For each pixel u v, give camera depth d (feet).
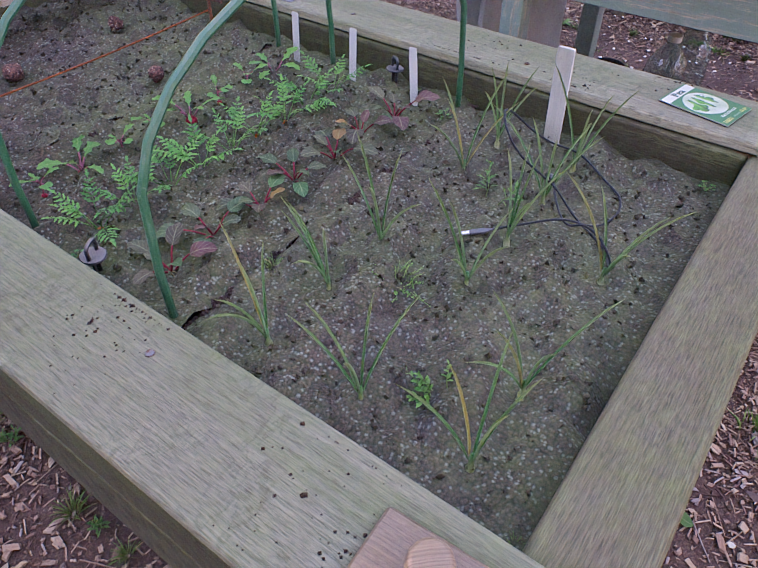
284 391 2.299
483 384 2.325
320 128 3.689
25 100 3.945
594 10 5.734
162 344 2.165
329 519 1.712
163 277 2.421
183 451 1.863
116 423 1.934
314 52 4.478
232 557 1.639
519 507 1.981
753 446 4.200
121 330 2.212
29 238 2.579
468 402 2.268
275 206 3.156
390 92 3.992
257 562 1.628
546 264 2.826
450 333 2.543
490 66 3.759
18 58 4.479
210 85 4.112
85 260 2.695
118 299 2.324
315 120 3.746
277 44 4.524
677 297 2.434
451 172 3.352
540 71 3.693
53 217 2.844
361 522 1.706
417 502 1.747
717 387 2.122
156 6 5.138
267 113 3.631
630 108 3.391
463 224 3.018
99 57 4.160
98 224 3.110
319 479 1.798
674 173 3.322
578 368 2.350
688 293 2.450
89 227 3.088
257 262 2.915
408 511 1.728
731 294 2.446
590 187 3.258
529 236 3.011
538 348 2.503
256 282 2.759
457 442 2.174
